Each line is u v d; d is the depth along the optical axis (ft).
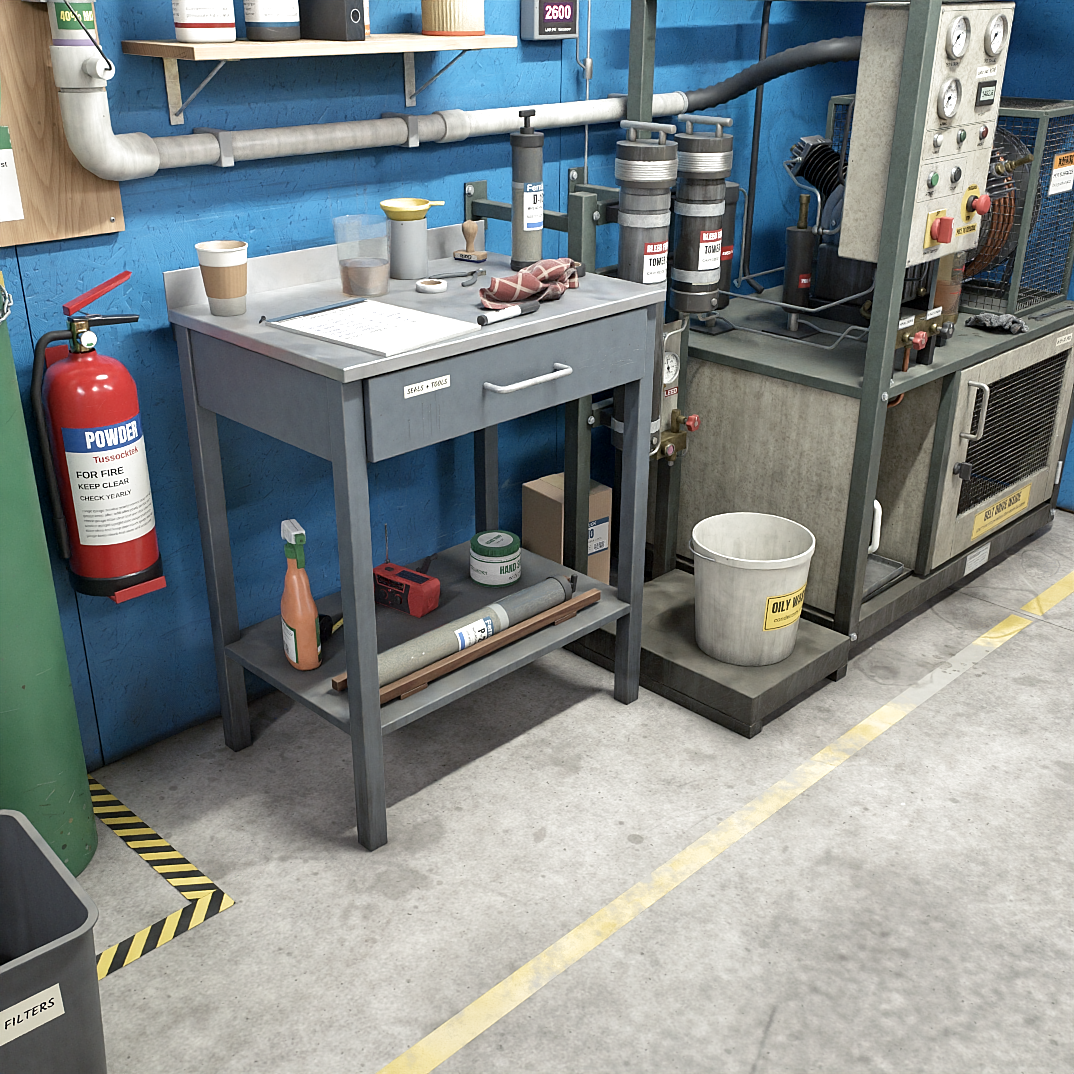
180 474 7.378
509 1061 5.579
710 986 5.997
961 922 6.419
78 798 6.594
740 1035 5.723
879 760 7.739
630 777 7.557
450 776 7.558
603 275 7.920
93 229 6.491
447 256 7.976
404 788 7.444
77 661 7.261
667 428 8.886
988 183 8.867
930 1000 5.930
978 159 7.953
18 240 6.235
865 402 8.018
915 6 7.043
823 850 6.936
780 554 8.490
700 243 7.982
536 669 8.736
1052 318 9.662
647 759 7.732
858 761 7.727
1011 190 8.950
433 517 9.007
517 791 7.421
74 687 7.300
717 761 7.717
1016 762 7.732
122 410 6.377
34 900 5.247
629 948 6.226
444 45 6.953
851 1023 5.795
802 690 8.267
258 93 7.004
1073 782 7.545
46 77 6.101
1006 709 8.292
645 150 7.335
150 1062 5.574
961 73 7.476
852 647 8.772
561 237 9.087
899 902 6.552
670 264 8.221
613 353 7.038
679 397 8.922
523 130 7.285
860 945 6.259
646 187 7.422
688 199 7.891
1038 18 10.298
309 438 6.129
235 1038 5.697
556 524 9.101
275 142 6.879
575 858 6.858
